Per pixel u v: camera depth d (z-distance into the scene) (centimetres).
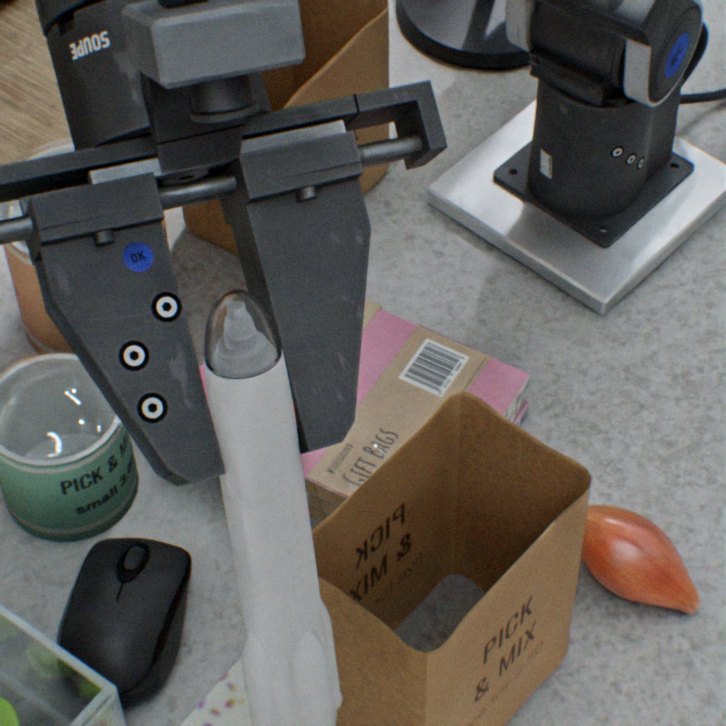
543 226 105.1
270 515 49.2
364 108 50.2
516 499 82.6
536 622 81.2
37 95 244.1
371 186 108.8
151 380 47.8
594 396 98.6
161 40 40.6
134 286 48.0
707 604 90.1
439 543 88.5
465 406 80.6
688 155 108.7
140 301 48.0
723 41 117.3
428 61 116.4
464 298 103.3
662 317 102.2
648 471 95.3
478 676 78.3
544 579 78.7
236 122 46.9
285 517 49.4
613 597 90.4
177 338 48.1
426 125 50.6
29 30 252.7
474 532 87.9
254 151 48.6
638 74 94.3
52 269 47.5
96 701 85.3
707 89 114.4
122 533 93.2
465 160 108.6
